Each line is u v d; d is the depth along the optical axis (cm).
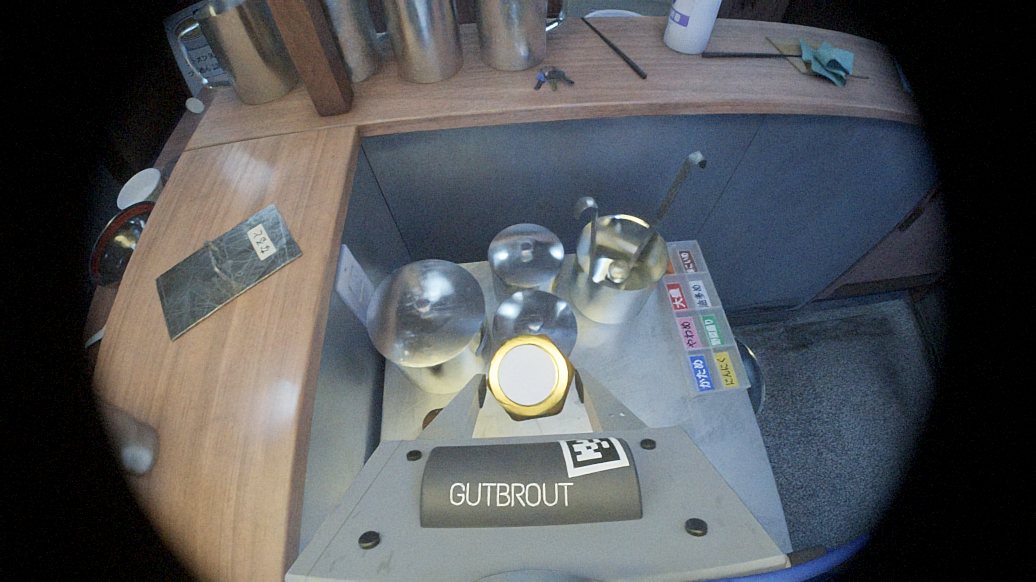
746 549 8.7
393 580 8.7
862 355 140.1
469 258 92.4
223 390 34.5
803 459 121.9
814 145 68.6
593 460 11.4
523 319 52.9
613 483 10.9
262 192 48.0
